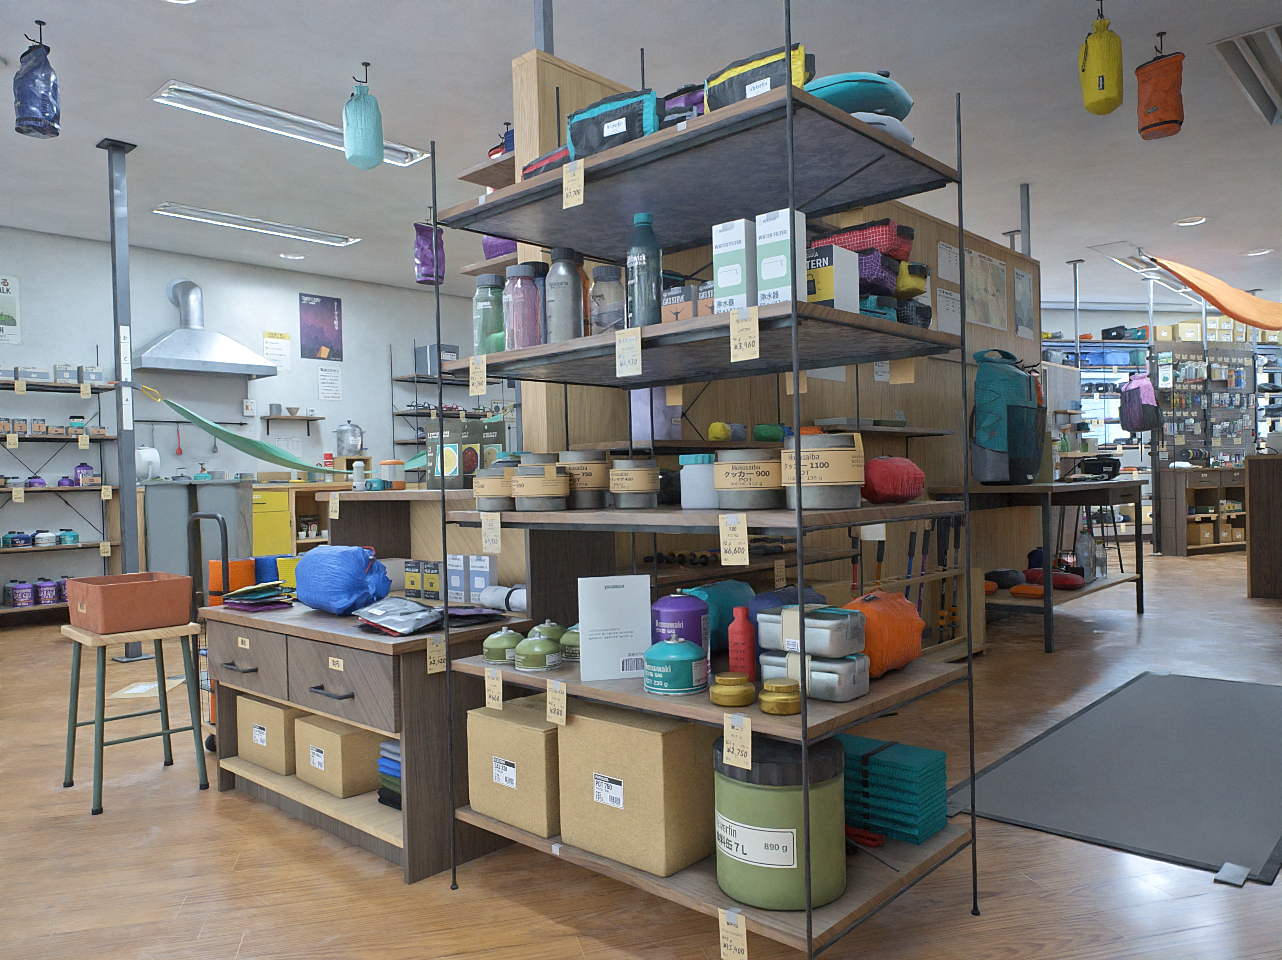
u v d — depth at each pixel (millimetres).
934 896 1781
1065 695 3325
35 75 3236
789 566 2981
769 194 1739
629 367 1506
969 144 4806
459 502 2772
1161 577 6739
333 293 7454
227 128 4333
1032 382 4382
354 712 1986
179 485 5437
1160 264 7306
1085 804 2234
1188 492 8549
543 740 1701
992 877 1858
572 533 2237
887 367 4148
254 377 6567
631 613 1664
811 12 3389
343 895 1853
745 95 1457
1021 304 5320
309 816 2255
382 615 2005
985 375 4361
